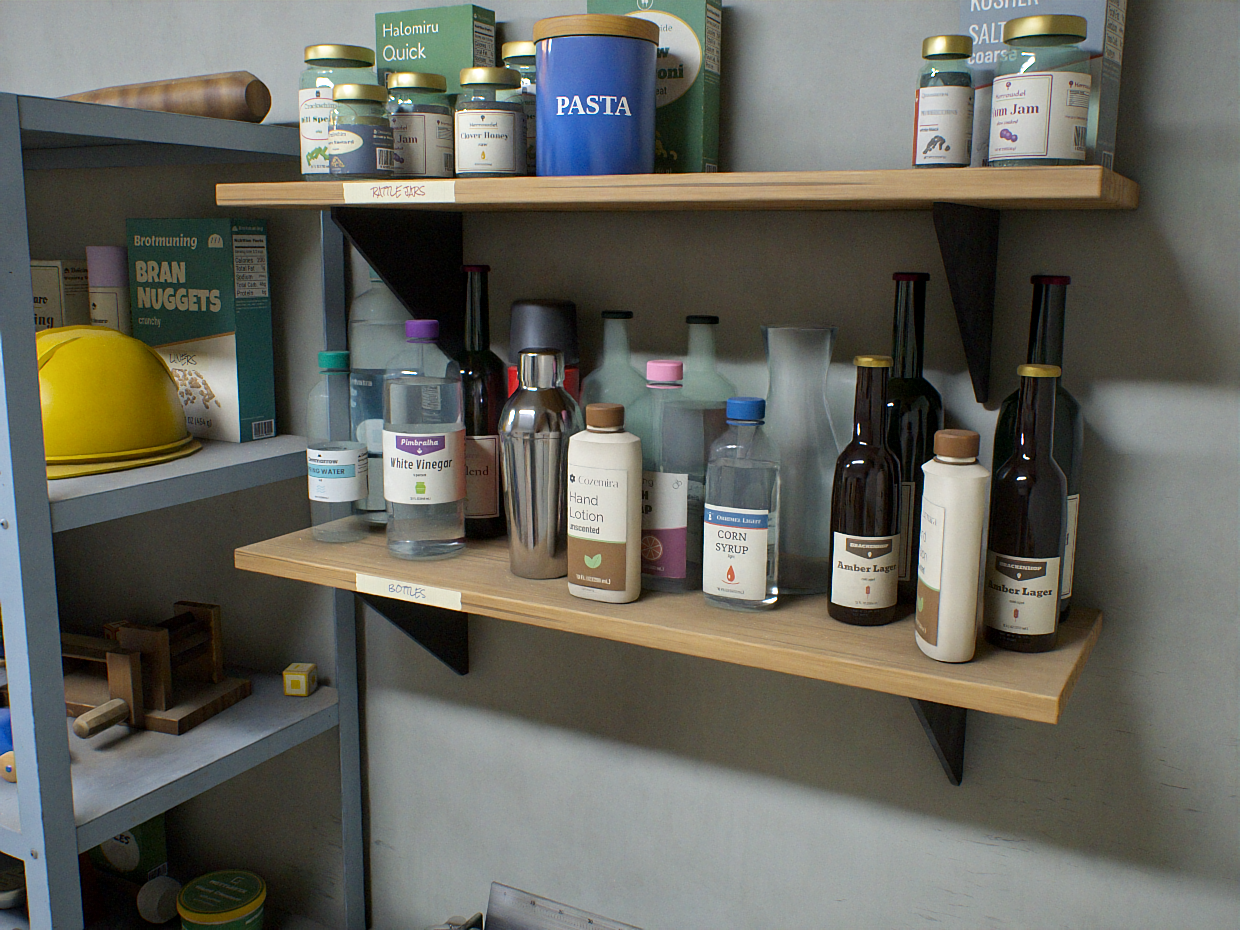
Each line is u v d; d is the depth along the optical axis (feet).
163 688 4.597
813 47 3.711
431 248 4.298
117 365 4.236
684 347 4.089
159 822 5.639
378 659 5.006
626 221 4.121
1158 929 3.619
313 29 4.653
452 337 4.460
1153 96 3.275
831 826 4.102
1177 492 3.403
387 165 3.764
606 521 3.498
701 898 4.407
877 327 3.751
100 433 4.132
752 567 3.432
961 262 3.142
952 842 3.897
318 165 4.035
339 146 3.711
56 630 3.697
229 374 4.705
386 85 4.262
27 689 3.645
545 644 4.572
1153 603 3.481
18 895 5.411
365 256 4.006
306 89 4.012
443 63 4.134
